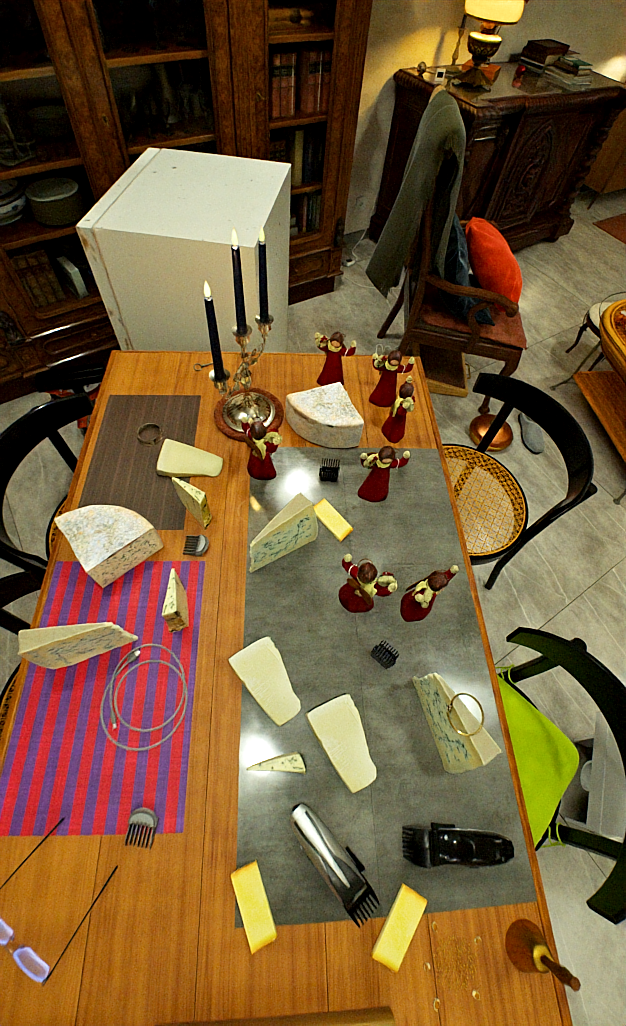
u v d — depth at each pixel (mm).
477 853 619
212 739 728
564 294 2862
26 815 649
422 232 1546
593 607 1699
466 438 2117
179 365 1189
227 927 600
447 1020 561
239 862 640
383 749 736
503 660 1569
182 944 586
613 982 1113
